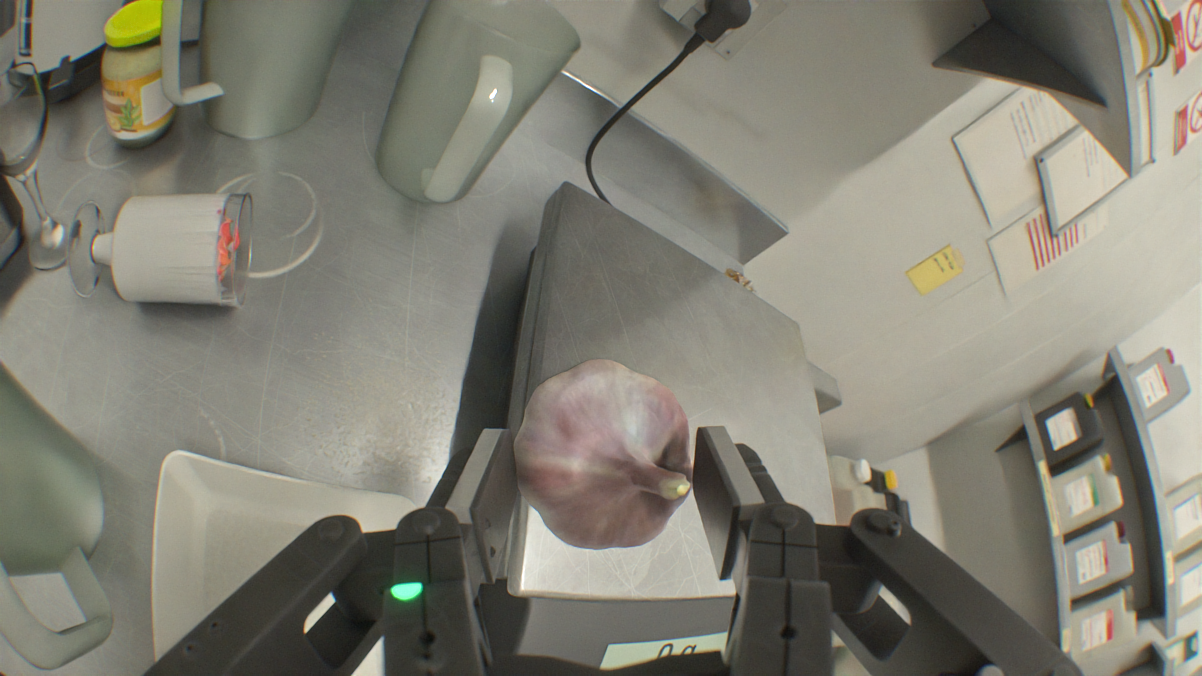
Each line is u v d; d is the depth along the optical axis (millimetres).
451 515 75
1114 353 685
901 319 755
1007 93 342
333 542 63
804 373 411
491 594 205
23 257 89
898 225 561
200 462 140
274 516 174
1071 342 798
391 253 297
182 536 128
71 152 126
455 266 328
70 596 63
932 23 306
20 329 84
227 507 159
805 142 470
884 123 429
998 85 338
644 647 204
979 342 813
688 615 222
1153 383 560
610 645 193
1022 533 946
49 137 106
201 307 190
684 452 123
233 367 193
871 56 361
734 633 54
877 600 68
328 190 282
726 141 482
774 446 323
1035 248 543
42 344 98
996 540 1025
